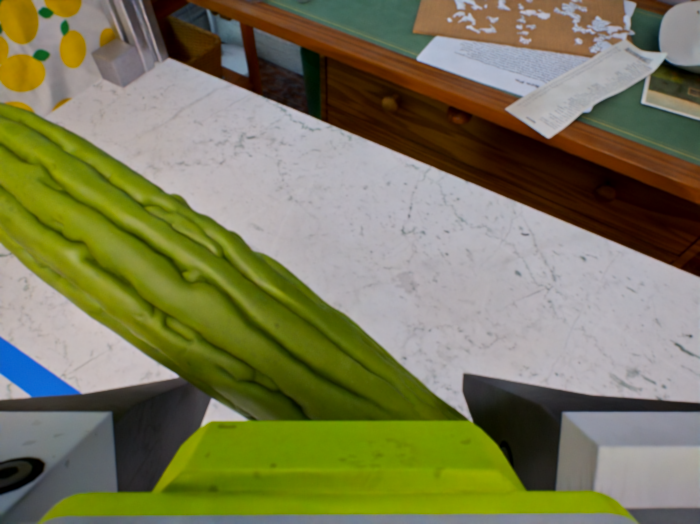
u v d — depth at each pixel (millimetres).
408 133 1083
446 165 1089
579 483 72
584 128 496
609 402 89
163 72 587
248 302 102
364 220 461
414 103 1012
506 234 456
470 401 132
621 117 508
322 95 1147
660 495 69
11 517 53
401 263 433
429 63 554
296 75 1762
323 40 576
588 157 490
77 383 360
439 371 374
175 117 539
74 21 515
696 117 508
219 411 351
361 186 486
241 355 101
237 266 106
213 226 107
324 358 106
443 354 383
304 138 526
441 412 124
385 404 110
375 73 564
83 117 535
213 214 459
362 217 463
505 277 427
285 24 595
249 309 102
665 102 522
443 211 470
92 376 363
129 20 530
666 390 371
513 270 432
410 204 474
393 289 416
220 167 496
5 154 98
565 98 520
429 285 420
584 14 621
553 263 438
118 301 97
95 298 98
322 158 508
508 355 384
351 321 124
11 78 484
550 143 503
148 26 557
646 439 69
